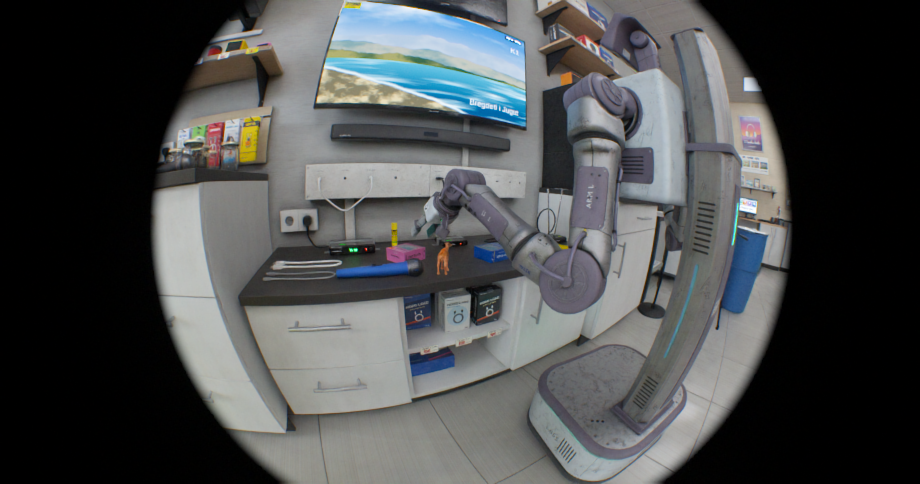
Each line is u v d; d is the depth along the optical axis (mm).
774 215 1745
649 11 1395
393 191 918
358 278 595
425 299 787
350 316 536
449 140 976
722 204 247
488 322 857
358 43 685
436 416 682
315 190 766
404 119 954
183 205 219
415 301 772
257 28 473
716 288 261
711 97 230
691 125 302
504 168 1238
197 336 240
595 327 1036
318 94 669
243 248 473
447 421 662
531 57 1206
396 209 1011
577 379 579
